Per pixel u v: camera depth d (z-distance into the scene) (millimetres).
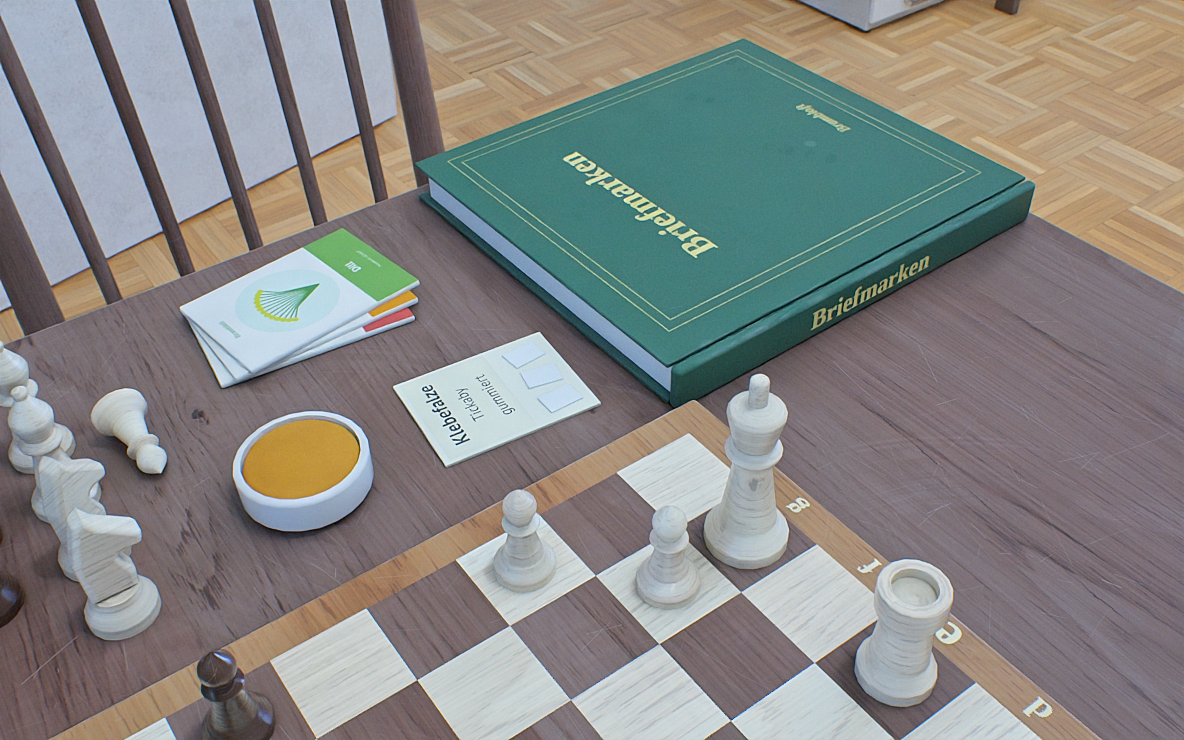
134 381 646
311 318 667
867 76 2387
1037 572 525
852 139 769
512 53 2518
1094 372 627
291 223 2037
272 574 538
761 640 485
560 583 511
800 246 678
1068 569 526
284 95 989
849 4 2530
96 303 1876
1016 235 726
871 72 2399
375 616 501
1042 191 2041
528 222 706
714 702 464
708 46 2514
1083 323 659
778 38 2533
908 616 428
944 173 733
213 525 563
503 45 2549
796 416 608
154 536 558
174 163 1977
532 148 773
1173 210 1983
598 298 646
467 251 731
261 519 553
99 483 586
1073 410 605
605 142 776
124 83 906
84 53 1778
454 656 484
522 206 719
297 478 555
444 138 2247
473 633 493
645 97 822
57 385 645
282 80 982
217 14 1918
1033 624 504
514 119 2295
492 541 531
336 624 499
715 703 463
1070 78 2353
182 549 552
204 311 675
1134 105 2261
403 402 623
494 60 2495
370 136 1050
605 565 518
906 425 600
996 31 2526
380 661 483
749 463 483
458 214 751
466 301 692
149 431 615
